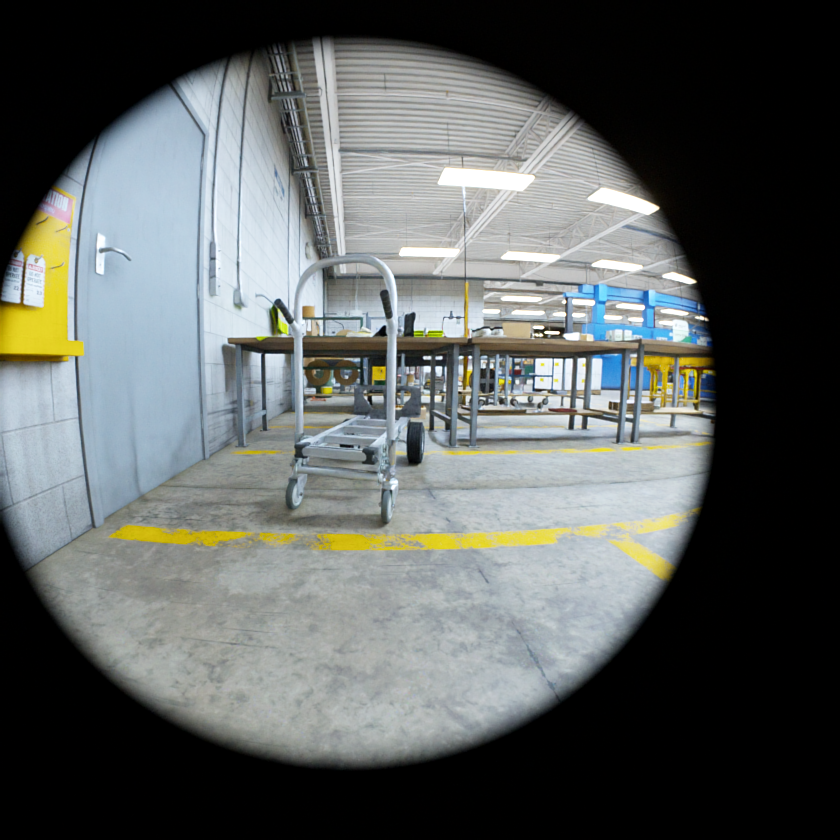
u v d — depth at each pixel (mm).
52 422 884
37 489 812
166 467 1562
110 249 1057
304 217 6047
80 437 1036
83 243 960
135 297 1300
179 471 1689
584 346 2238
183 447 1738
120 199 1139
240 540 1029
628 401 2726
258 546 996
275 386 3863
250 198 2776
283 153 4016
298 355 1267
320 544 1015
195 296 1856
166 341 1562
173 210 1549
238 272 2539
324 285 10596
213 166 1962
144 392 1387
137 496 1320
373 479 1141
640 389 2279
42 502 826
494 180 4938
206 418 1997
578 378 7459
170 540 1005
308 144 4323
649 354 2880
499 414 2561
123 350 1238
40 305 789
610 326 9588
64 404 934
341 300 12011
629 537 957
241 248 2609
